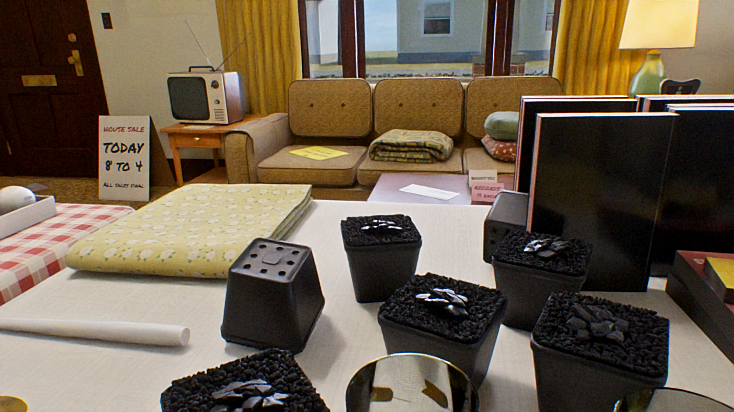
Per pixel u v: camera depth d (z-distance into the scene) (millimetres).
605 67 2892
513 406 399
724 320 442
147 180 3356
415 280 444
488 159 2480
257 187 895
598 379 335
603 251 555
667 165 517
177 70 3537
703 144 545
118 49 3565
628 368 320
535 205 543
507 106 2753
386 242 528
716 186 557
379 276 545
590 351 339
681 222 578
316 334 505
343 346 484
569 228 550
